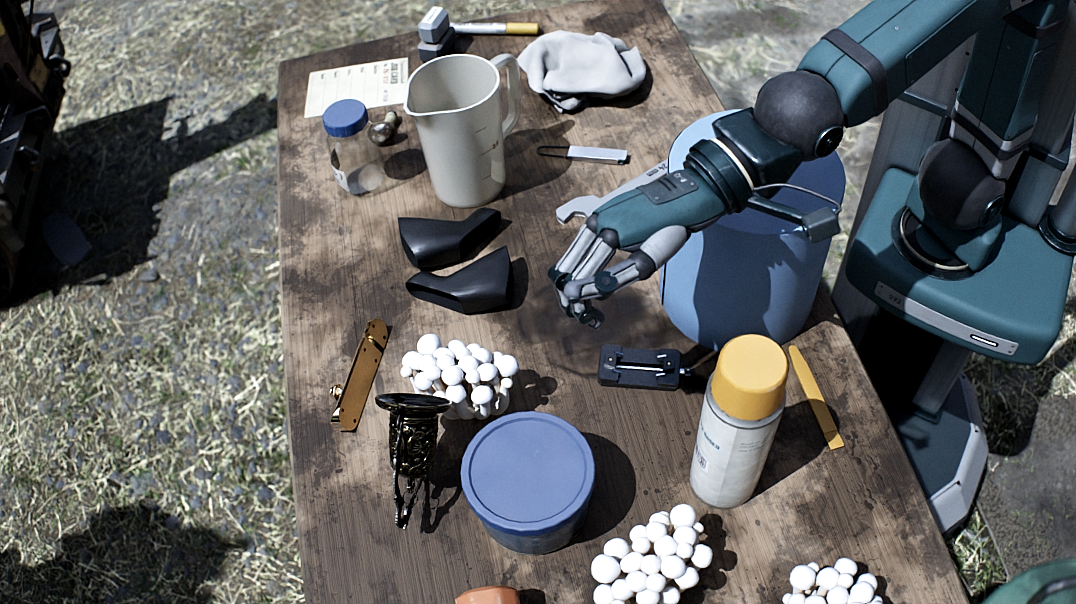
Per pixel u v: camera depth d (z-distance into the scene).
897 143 1.118
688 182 0.659
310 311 0.955
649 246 0.643
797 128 0.657
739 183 0.657
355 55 1.254
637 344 0.906
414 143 1.120
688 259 0.822
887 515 0.765
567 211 1.020
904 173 1.135
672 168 0.799
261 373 1.920
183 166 2.387
